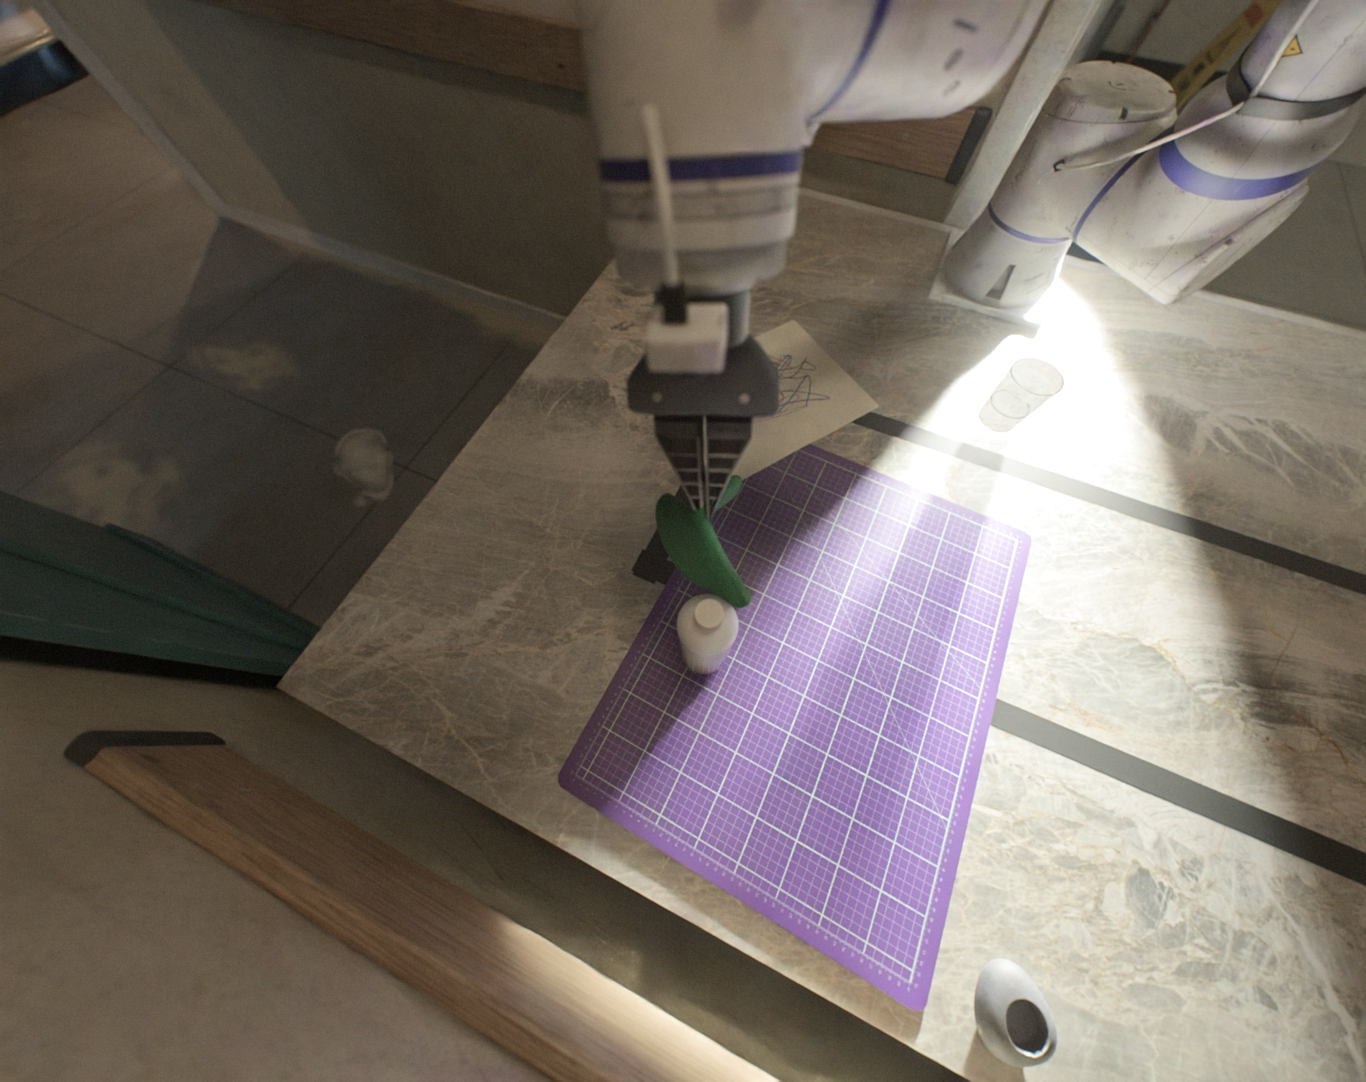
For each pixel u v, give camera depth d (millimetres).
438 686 588
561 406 778
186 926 308
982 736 561
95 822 356
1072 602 636
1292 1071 441
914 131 934
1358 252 2205
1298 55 445
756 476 716
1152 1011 459
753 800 532
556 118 1229
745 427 301
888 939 480
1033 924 488
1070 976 470
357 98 1429
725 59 169
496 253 1749
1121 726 569
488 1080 303
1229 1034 452
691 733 562
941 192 1019
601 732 562
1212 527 684
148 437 1741
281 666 803
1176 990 466
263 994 288
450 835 621
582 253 1578
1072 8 734
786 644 608
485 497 704
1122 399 786
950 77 234
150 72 1697
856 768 546
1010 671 597
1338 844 518
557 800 535
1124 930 486
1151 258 634
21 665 525
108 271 2134
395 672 595
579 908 593
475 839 645
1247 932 485
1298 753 557
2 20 2711
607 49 177
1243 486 714
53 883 293
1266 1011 459
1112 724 570
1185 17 2682
